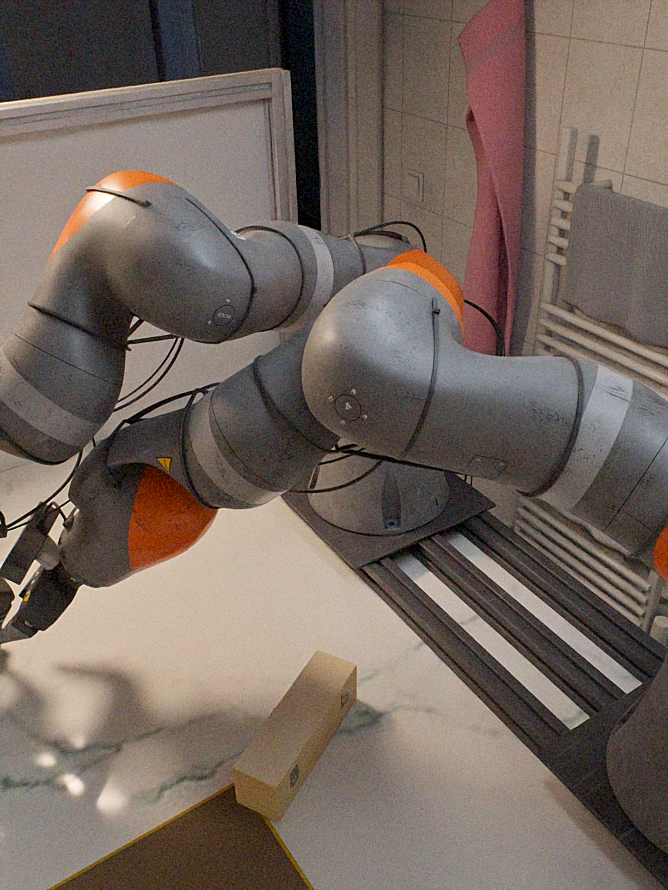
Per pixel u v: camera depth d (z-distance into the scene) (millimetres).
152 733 1082
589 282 1844
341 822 973
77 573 1012
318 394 714
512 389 703
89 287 876
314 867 928
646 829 896
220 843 950
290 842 953
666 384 1782
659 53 1656
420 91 2285
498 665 1113
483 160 2067
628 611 2135
